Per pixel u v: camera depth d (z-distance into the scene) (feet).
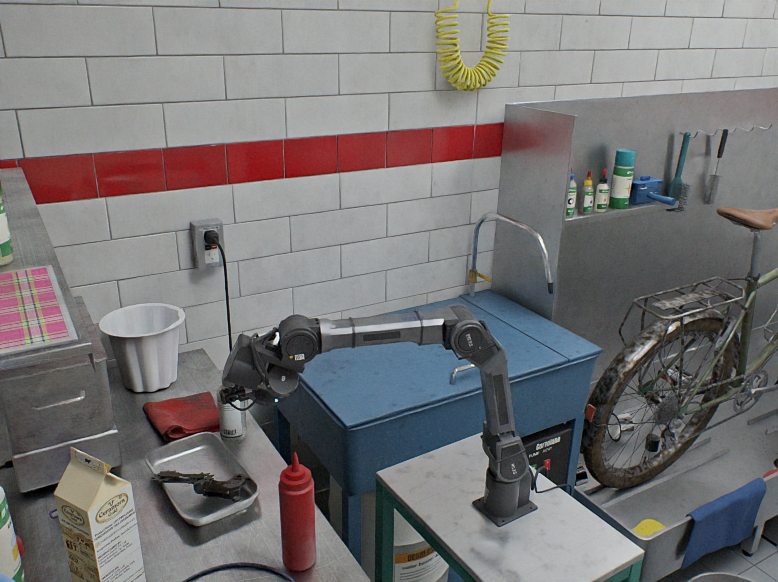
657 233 8.624
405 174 6.491
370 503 5.883
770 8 8.345
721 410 9.502
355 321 3.637
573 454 6.499
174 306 5.477
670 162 8.296
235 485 4.080
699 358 10.005
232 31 5.266
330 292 6.508
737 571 7.658
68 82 4.822
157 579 3.540
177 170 5.407
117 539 3.189
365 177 6.283
